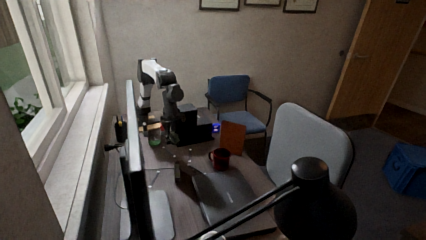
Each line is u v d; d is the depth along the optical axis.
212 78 2.130
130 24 1.809
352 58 2.376
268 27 2.140
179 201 0.859
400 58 2.603
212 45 2.076
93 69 1.194
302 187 0.337
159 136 1.300
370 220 1.700
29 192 0.313
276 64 2.362
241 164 1.078
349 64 2.404
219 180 0.938
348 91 2.602
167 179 0.970
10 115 0.290
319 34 2.329
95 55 1.164
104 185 0.896
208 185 0.910
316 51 2.420
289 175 1.076
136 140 0.429
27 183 0.311
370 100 2.803
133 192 0.365
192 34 1.979
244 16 2.027
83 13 1.062
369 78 2.605
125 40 1.856
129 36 1.850
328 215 0.337
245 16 2.030
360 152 2.543
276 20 2.128
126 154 0.605
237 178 0.952
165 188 0.921
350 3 2.253
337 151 0.778
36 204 0.329
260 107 2.582
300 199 0.351
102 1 1.684
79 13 1.058
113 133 1.320
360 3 2.284
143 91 1.195
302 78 2.545
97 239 0.671
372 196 1.927
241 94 2.321
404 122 3.291
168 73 0.917
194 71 2.151
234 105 2.469
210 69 2.186
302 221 0.352
